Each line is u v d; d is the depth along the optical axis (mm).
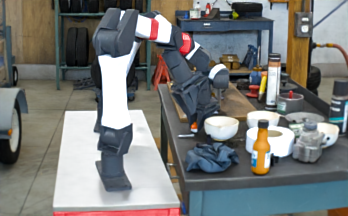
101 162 1289
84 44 5854
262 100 2146
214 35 6521
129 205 1132
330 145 1536
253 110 1919
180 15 6410
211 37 6521
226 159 1338
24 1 6295
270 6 6524
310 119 1782
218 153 1376
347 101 1613
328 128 1572
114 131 1284
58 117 4722
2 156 3268
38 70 6393
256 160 1314
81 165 1376
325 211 2729
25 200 2890
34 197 2930
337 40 6648
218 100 1892
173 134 1685
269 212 1361
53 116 4749
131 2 5910
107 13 1302
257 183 1304
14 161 3407
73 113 1910
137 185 1248
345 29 6639
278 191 1355
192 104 1488
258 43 6471
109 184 1227
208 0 6464
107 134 1290
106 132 1295
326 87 6052
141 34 1335
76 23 6373
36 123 4497
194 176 1317
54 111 4928
